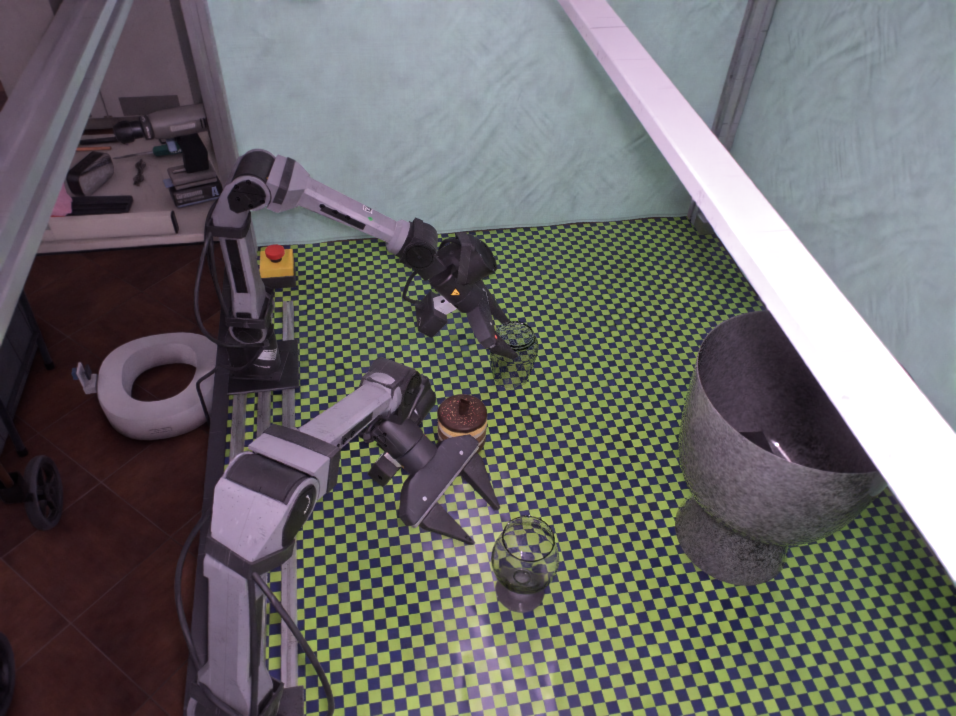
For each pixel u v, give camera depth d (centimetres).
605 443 133.9
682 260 173.3
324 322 153.7
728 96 160.9
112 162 186.2
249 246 120.7
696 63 158.4
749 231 45.2
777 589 114.8
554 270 168.9
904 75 117.0
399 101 152.5
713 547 113.8
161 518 207.2
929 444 33.8
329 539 118.0
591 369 147.0
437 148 161.3
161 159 193.6
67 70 60.5
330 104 150.6
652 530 121.4
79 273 280.6
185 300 272.0
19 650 179.9
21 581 192.5
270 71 143.6
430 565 115.5
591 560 117.1
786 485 89.6
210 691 81.7
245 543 72.7
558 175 171.7
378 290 161.6
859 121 127.7
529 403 140.0
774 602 113.2
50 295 271.2
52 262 284.6
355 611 109.7
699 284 167.3
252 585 71.8
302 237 171.0
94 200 178.7
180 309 268.5
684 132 53.7
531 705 101.2
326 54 143.4
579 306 160.4
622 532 120.9
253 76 143.9
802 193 146.1
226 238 117.2
